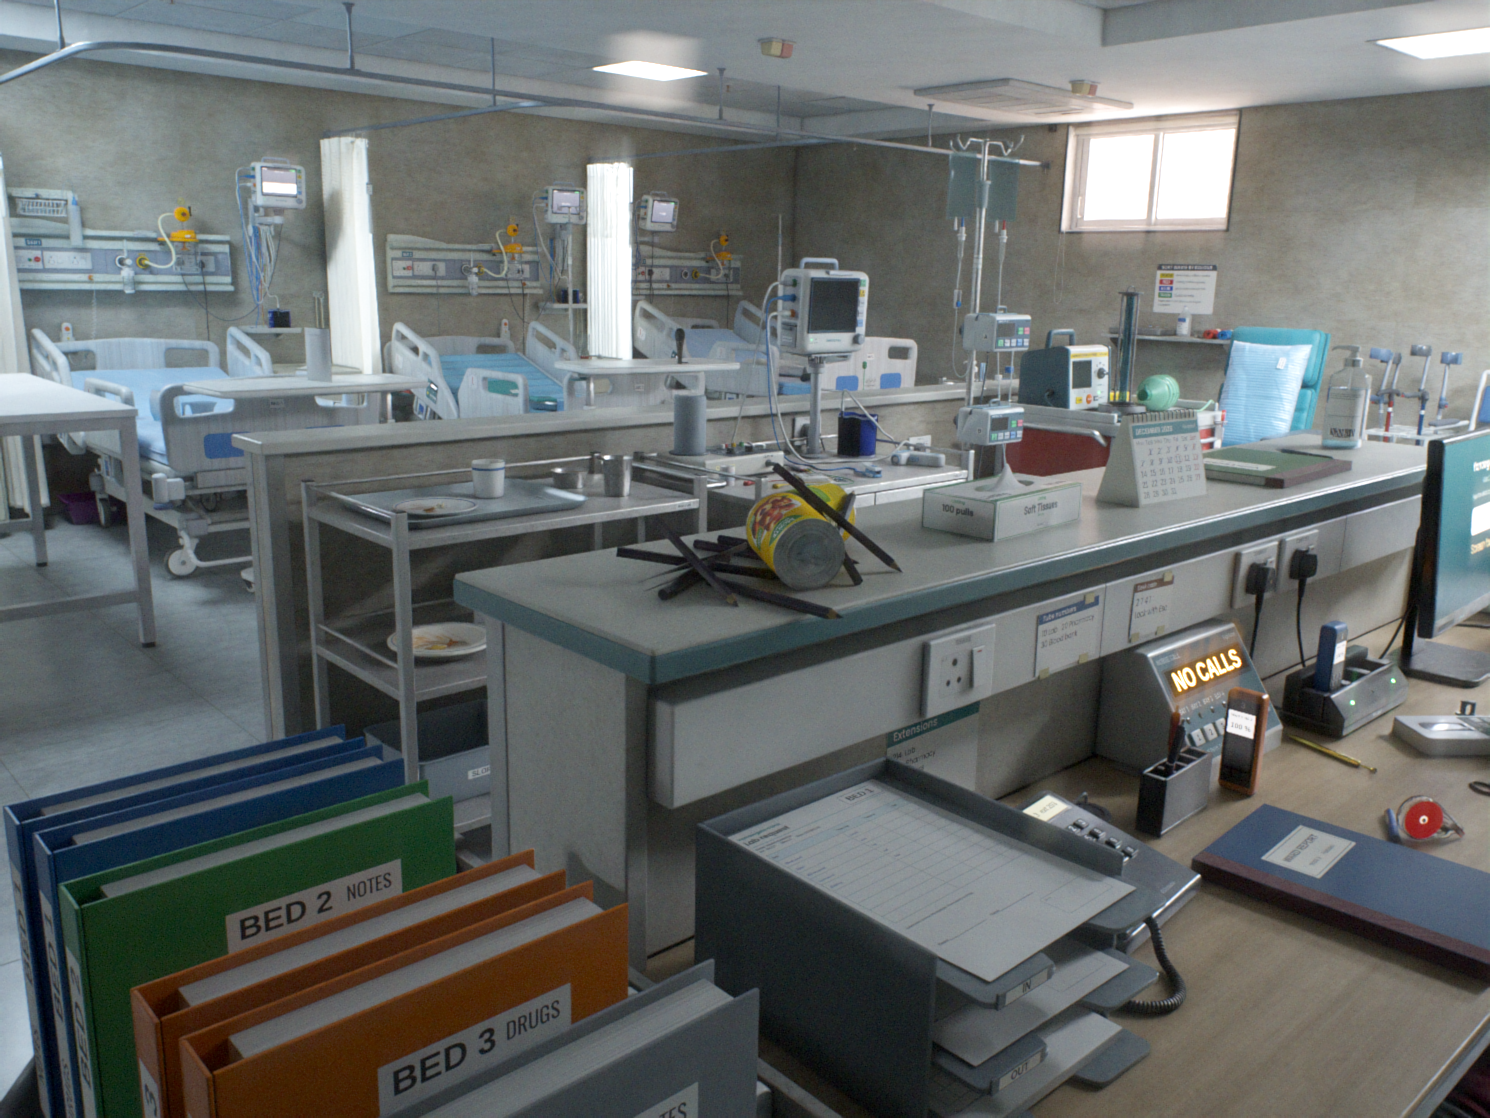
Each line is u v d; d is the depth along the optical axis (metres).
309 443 2.724
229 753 0.942
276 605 2.771
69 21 5.890
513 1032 0.687
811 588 1.214
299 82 6.992
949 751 1.450
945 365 9.007
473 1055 0.671
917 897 1.002
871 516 1.590
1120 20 5.289
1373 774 1.649
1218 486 1.886
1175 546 1.589
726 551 1.239
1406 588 2.429
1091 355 4.258
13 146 6.214
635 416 3.332
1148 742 1.623
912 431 4.196
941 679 1.311
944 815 1.155
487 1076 0.578
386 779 0.930
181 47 4.448
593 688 1.105
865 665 1.233
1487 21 4.713
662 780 1.087
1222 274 7.355
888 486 3.243
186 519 5.318
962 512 1.475
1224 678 1.697
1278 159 7.017
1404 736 1.771
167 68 6.611
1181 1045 1.054
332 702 2.910
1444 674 2.041
